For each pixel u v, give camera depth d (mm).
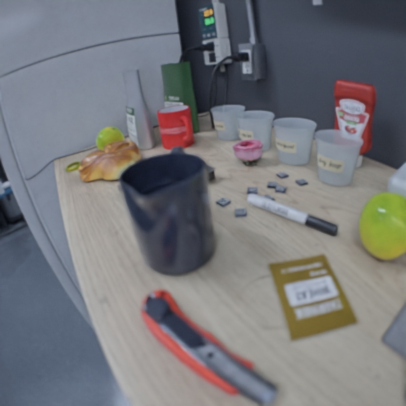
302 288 236
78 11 582
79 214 417
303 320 206
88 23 620
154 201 219
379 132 449
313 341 189
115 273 291
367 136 403
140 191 300
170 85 702
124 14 666
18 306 1295
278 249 297
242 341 203
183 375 180
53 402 784
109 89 761
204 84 926
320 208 355
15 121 625
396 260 244
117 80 762
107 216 402
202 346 194
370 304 206
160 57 804
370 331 181
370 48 377
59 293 1404
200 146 624
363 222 247
